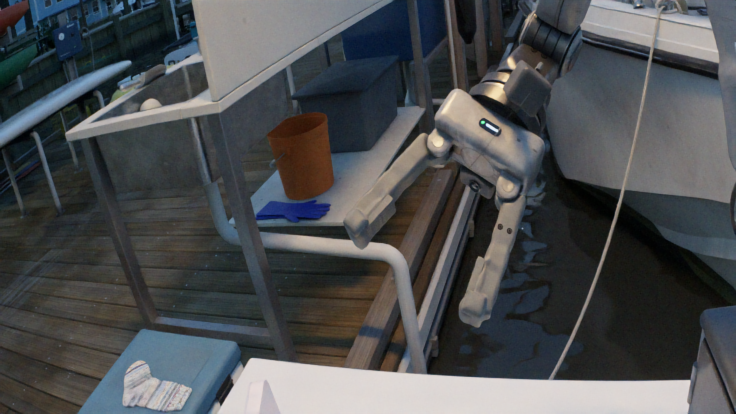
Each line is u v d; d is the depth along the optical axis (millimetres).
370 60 2565
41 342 1953
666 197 2119
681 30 1525
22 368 1798
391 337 1846
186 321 1466
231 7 1066
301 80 5060
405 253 2126
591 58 2086
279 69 1290
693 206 1966
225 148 1133
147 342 1269
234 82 1102
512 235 404
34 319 2118
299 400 768
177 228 2733
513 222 407
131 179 1253
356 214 395
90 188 3565
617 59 1872
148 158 1208
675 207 2111
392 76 2551
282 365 835
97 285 2326
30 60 4318
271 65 1257
